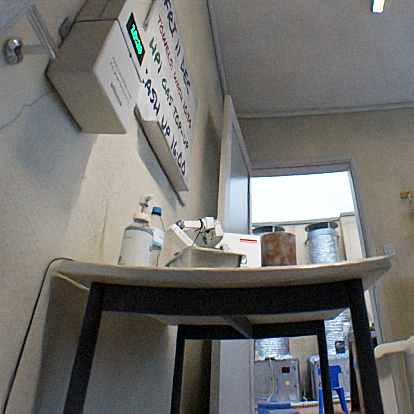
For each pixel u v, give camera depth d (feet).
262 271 1.686
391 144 9.768
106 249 2.271
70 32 2.010
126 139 2.904
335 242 21.459
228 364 4.187
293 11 8.188
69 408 1.235
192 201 5.220
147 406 2.479
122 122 2.099
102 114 2.004
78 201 1.990
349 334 11.333
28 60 1.616
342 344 15.678
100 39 1.956
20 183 1.462
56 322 1.549
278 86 9.889
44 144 1.703
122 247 2.104
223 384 3.663
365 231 7.858
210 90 7.725
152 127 3.285
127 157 2.886
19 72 1.536
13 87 1.482
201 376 4.451
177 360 2.908
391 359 5.707
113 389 1.991
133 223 2.841
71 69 1.766
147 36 3.528
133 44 2.364
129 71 2.275
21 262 1.377
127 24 2.261
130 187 2.878
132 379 2.304
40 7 1.737
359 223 8.243
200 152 6.178
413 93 10.548
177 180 4.045
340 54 9.202
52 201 1.710
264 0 7.936
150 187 3.399
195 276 1.654
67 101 1.912
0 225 1.283
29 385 1.250
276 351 16.060
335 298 1.706
